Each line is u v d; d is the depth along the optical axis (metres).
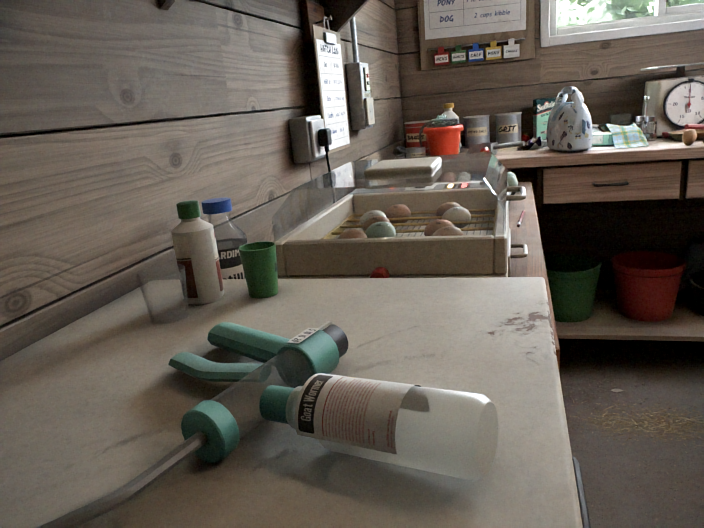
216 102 0.982
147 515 0.322
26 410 0.457
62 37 0.649
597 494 1.588
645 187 1.886
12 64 0.584
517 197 0.949
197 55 0.925
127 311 0.673
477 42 2.401
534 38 2.353
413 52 2.502
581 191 1.941
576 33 2.318
